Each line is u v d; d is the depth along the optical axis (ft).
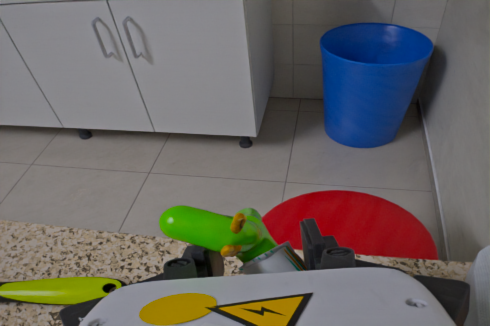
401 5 4.403
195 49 3.691
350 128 4.640
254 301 0.373
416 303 0.357
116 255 1.180
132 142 5.256
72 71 4.129
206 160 4.906
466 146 3.430
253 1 3.612
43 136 5.485
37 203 4.538
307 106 5.604
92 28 3.654
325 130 5.119
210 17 3.396
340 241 2.243
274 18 4.790
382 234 2.261
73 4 3.467
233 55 3.685
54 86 4.347
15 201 4.582
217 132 4.569
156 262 1.154
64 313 0.475
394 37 4.497
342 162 4.730
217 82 3.975
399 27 4.389
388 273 0.425
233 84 3.967
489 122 2.966
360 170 4.613
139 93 4.252
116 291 0.440
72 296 1.028
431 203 4.178
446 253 3.557
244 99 4.106
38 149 5.277
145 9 3.417
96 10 3.489
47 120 4.842
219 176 4.687
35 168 4.995
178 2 3.320
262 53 4.356
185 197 4.474
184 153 5.027
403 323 0.318
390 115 4.414
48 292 1.038
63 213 4.401
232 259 1.147
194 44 3.647
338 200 2.476
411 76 3.985
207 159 4.918
